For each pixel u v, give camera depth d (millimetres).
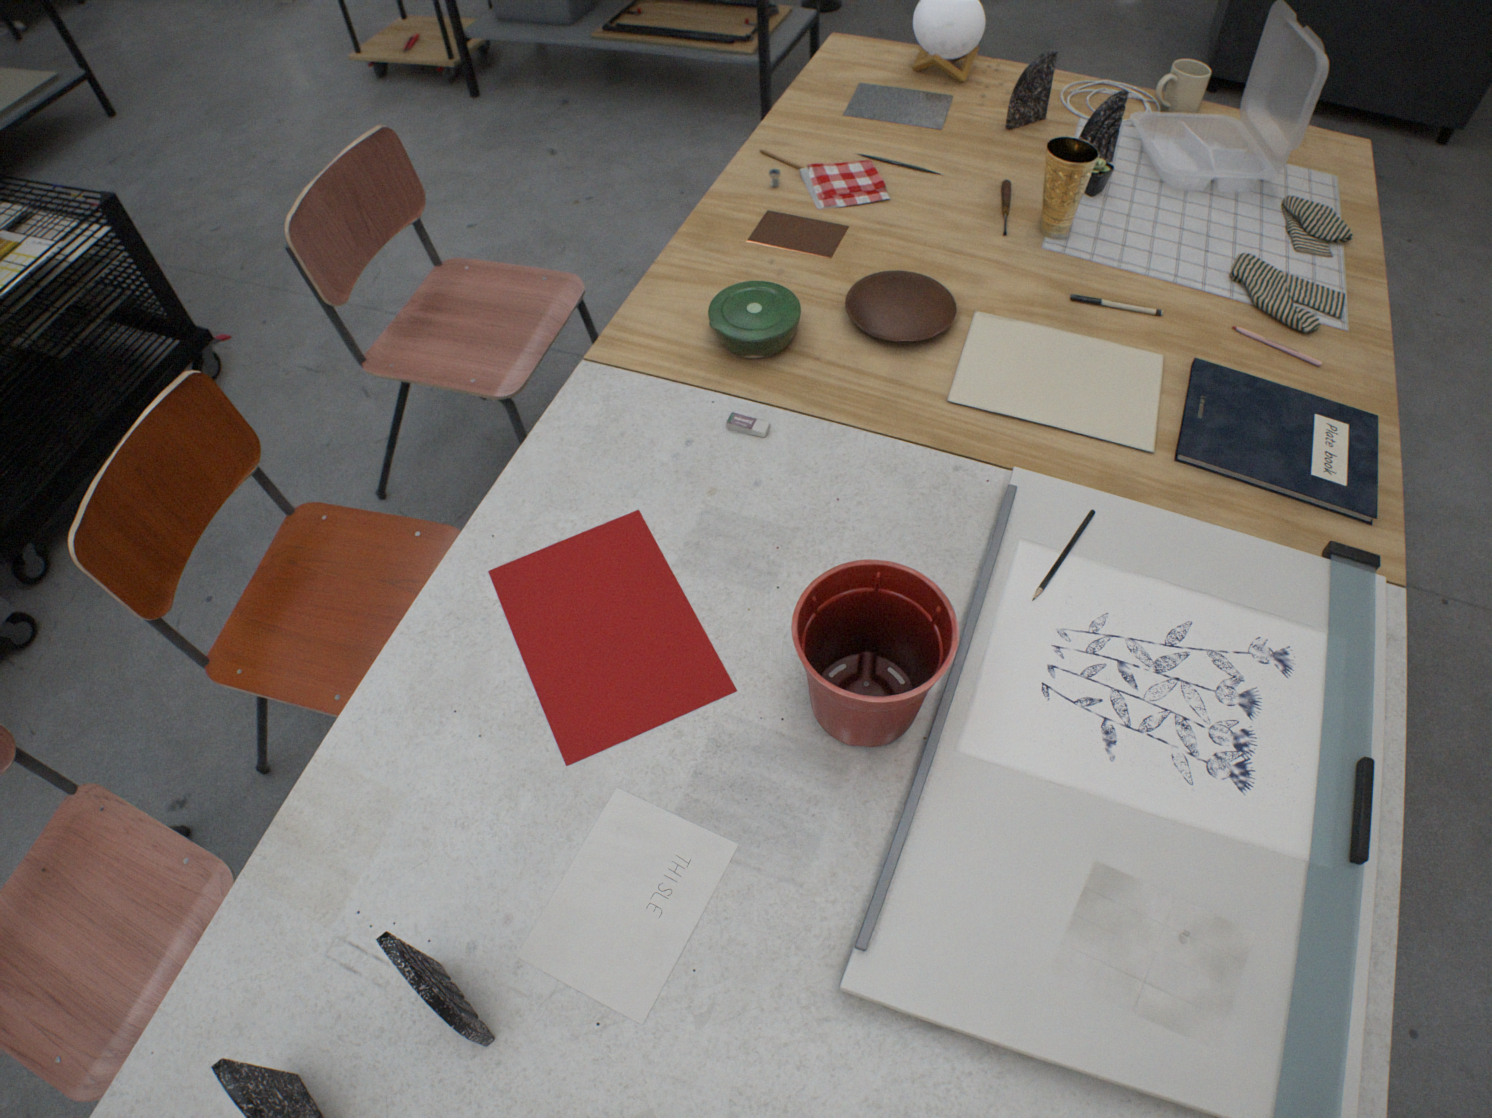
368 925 922
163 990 1167
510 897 935
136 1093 824
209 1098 821
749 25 3007
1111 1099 780
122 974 1174
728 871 939
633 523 1201
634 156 3043
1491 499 2023
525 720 1052
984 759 945
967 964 829
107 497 1246
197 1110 814
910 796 919
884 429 1268
